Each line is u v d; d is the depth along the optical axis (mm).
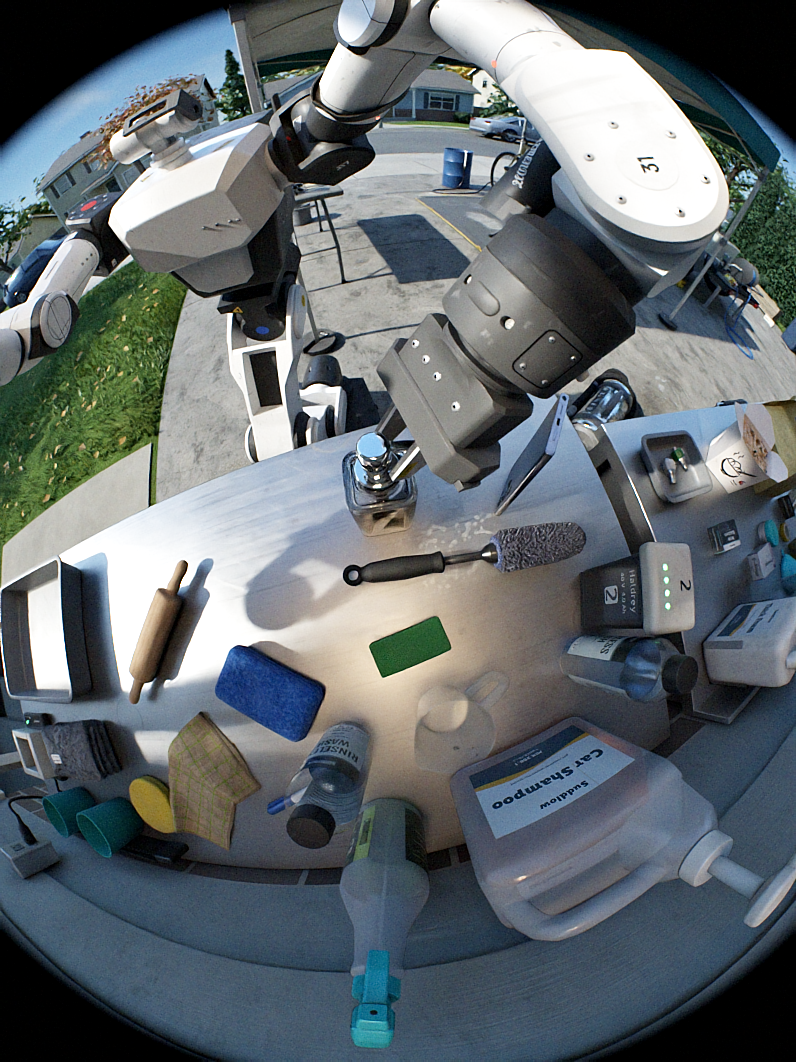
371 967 64
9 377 137
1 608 303
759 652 220
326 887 236
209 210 215
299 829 148
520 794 218
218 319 1680
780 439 318
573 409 1226
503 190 89
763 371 1748
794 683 186
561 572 378
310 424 726
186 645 357
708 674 322
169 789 296
